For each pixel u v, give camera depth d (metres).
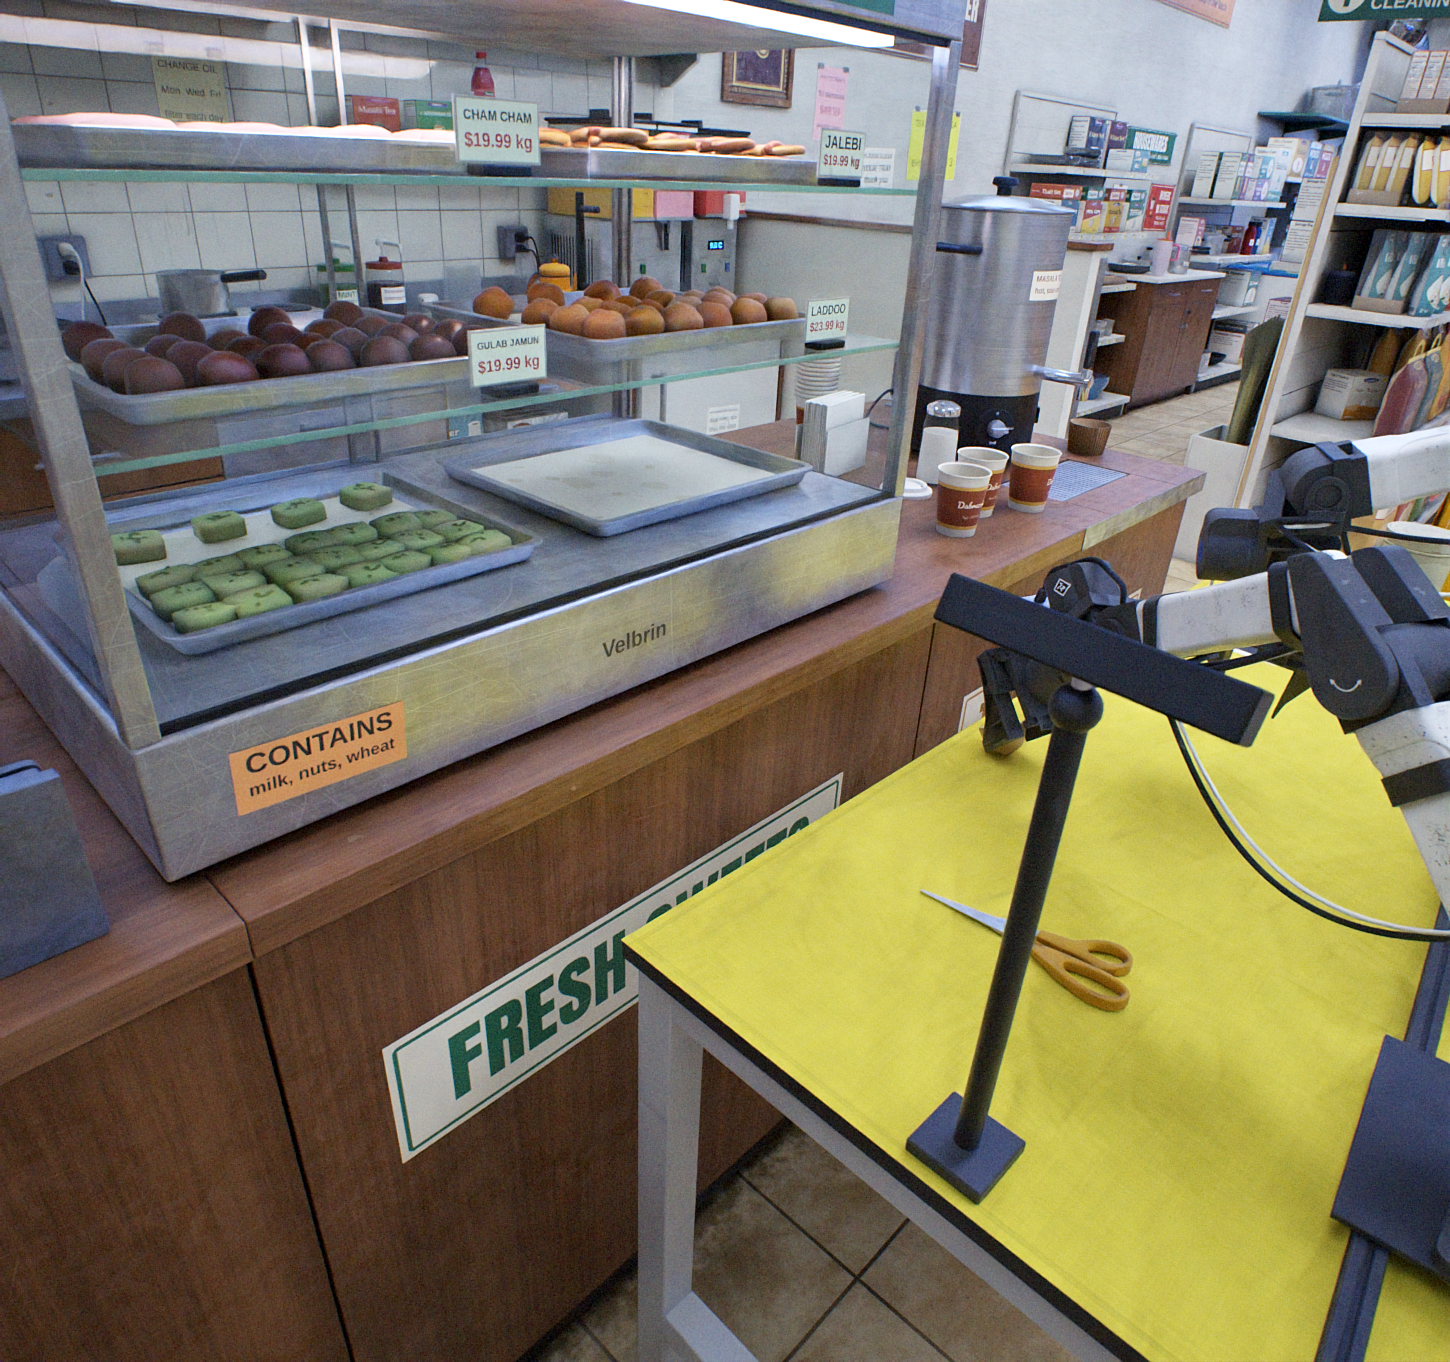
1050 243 1.555
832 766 1.184
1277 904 0.922
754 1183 1.447
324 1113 0.779
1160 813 1.049
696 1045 0.896
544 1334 1.213
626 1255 1.250
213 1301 0.762
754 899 0.899
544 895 0.882
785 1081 0.732
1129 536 1.657
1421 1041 0.755
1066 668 0.487
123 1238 0.679
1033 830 0.541
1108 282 5.854
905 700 1.263
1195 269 7.429
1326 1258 0.612
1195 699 0.445
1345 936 0.885
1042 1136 0.686
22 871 0.571
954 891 0.921
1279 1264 0.608
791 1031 0.763
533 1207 1.051
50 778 0.565
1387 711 0.654
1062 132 5.470
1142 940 0.871
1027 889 0.555
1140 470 1.761
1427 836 0.645
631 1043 1.077
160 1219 0.697
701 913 0.879
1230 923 0.895
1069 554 1.439
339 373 0.699
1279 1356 0.558
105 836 0.711
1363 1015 0.799
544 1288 1.129
